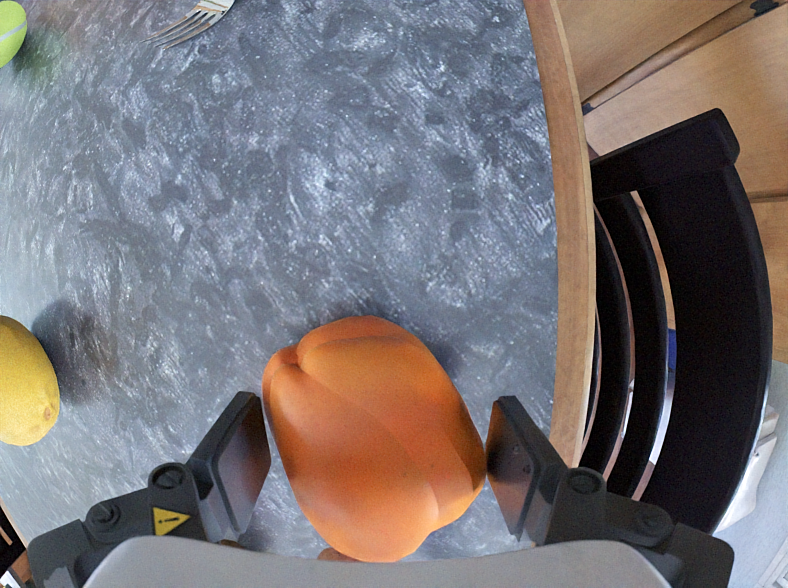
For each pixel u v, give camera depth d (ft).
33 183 0.394
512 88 0.473
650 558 0.168
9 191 0.381
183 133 0.434
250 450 0.301
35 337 0.400
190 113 0.430
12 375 0.296
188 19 0.388
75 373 0.459
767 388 0.425
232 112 0.439
